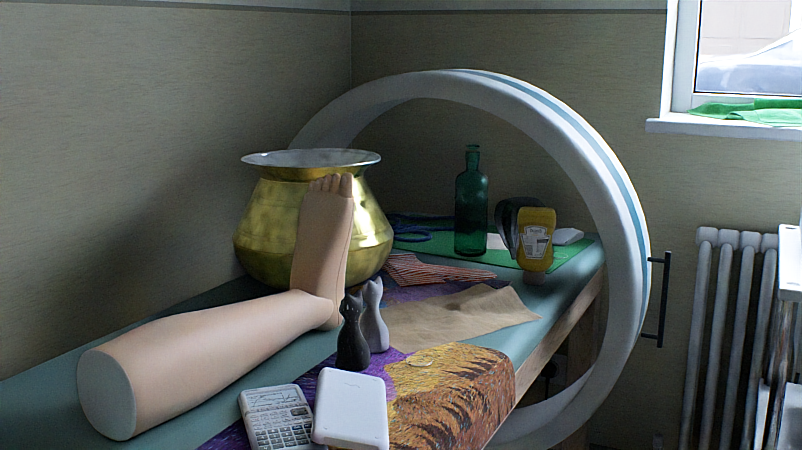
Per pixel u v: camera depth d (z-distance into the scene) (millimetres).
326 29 1975
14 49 1168
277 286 1329
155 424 889
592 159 1414
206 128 1598
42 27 1209
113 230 1395
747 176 1713
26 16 1180
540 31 1853
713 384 1717
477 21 1918
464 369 1081
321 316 1165
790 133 1623
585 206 1896
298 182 1298
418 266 1530
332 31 2002
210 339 945
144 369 860
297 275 1167
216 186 1648
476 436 1005
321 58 1969
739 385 1818
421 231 1803
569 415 1522
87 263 1348
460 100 1483
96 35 1310
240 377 1055
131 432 855
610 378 1467
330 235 1165
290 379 1050
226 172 1673
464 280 1469
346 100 1596
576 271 1550
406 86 1528
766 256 1624
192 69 1540
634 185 1831
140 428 863
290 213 1287
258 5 1710
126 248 1429
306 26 1891
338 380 982
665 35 1727
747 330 1783
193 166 1575
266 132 1790
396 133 2087
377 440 857
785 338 1155
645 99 1777
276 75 1801
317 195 1196
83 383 885
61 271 1297
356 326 1067
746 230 1738
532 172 1939
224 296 1384
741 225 1741
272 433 869
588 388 1491
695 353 1721
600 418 1997
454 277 1486
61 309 1305
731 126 1674
